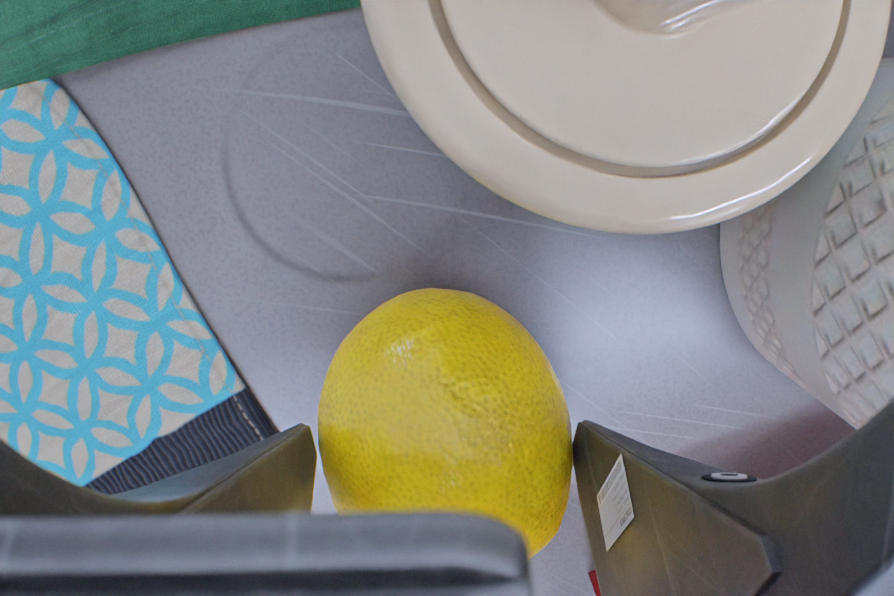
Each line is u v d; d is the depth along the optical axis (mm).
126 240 139
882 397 128
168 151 134
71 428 157
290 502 122
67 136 122
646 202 93
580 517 218
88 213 133
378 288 167
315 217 153
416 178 155
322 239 156
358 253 161
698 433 213
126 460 166
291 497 122
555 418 146
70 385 151
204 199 143
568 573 228
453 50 79
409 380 128
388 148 150
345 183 151
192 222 145
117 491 169
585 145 86
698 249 183
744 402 212
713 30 82
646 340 193
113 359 152
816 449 229
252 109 136
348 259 161
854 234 121
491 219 166
